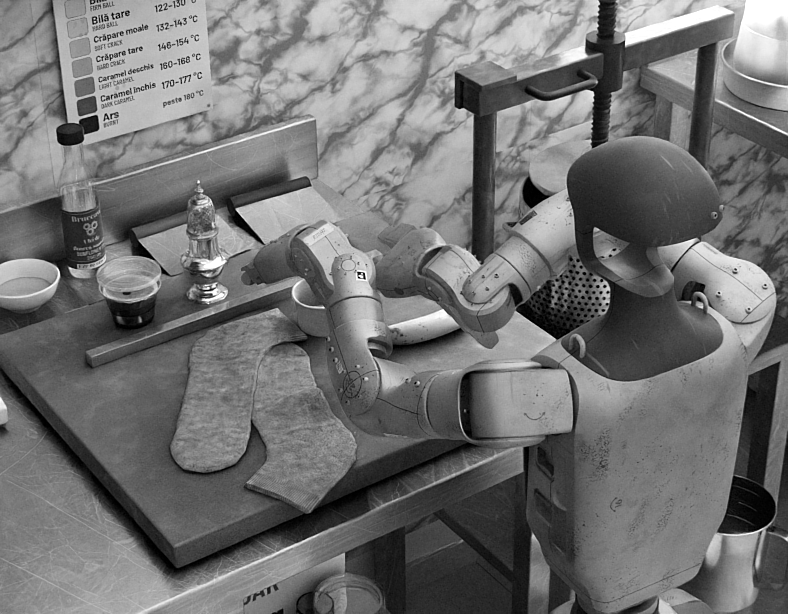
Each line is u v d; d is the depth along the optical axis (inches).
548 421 59.01
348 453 67.21
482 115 85.06
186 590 62.82
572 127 104.46
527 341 74.85
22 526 66.24
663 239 56.25
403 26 93.05
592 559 62.43
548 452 62.06
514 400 58.84
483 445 59.49
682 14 105.85
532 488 63.93
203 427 68.93
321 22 89.64
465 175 100.84
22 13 79.20
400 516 67.87
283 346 74.18
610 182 57.06
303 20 88.89
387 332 66.58
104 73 82.71
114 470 67.00
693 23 91.55
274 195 88.85
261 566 64.37
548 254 65.62
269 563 64.55
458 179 100.65
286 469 66.38
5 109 80.87
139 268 75.88
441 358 73.75
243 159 88.52
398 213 98.98
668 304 59.81
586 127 105.20
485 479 70.02
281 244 71.01
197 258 76.99
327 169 94.32
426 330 74.29
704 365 60.44
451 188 100.63
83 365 73.65
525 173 103.79
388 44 92.98
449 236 102.29
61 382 72.51
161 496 65.51
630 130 107.72
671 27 91.09
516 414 58.83
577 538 62.02
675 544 64.44
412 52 94.24
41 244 83.47
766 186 118.63
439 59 95.64
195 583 63.16
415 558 113.88
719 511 65.02
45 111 82.20
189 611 63.13
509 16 97.34
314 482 65.66
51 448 70.72
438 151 98.69
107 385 72.26
